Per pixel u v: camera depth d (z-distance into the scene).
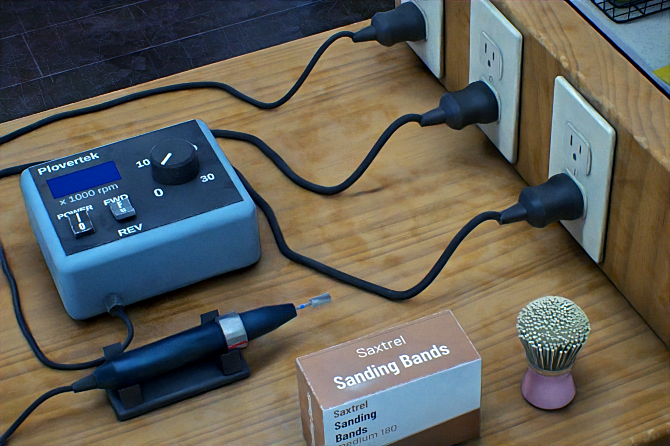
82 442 0.881
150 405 0.893
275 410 0.893
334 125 1.110
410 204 1.035
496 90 1.030
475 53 1.045
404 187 1.050
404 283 0.973
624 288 0.946
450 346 0.832
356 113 1.121
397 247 1.001
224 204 0.949
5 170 1.078
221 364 0.902
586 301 0.952
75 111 1.133
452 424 0.852
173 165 0.956
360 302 0.962
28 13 2.654
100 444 0.879
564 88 0.927
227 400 0.901
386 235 1.011
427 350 0.830
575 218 0.954
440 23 1.095
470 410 0.850
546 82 0.962
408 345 0.834
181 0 2.663
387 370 0.820
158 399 0.894
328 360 0.828
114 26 2.608
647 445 0.867
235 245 0.963
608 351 0.917
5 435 0.880
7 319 0.965
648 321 0.928
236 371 0.909
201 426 0.886
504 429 0.873
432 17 1.102
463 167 1.064
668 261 0.878
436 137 1.093
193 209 0.946
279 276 0.985
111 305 0.936
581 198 0.945
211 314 0.924
